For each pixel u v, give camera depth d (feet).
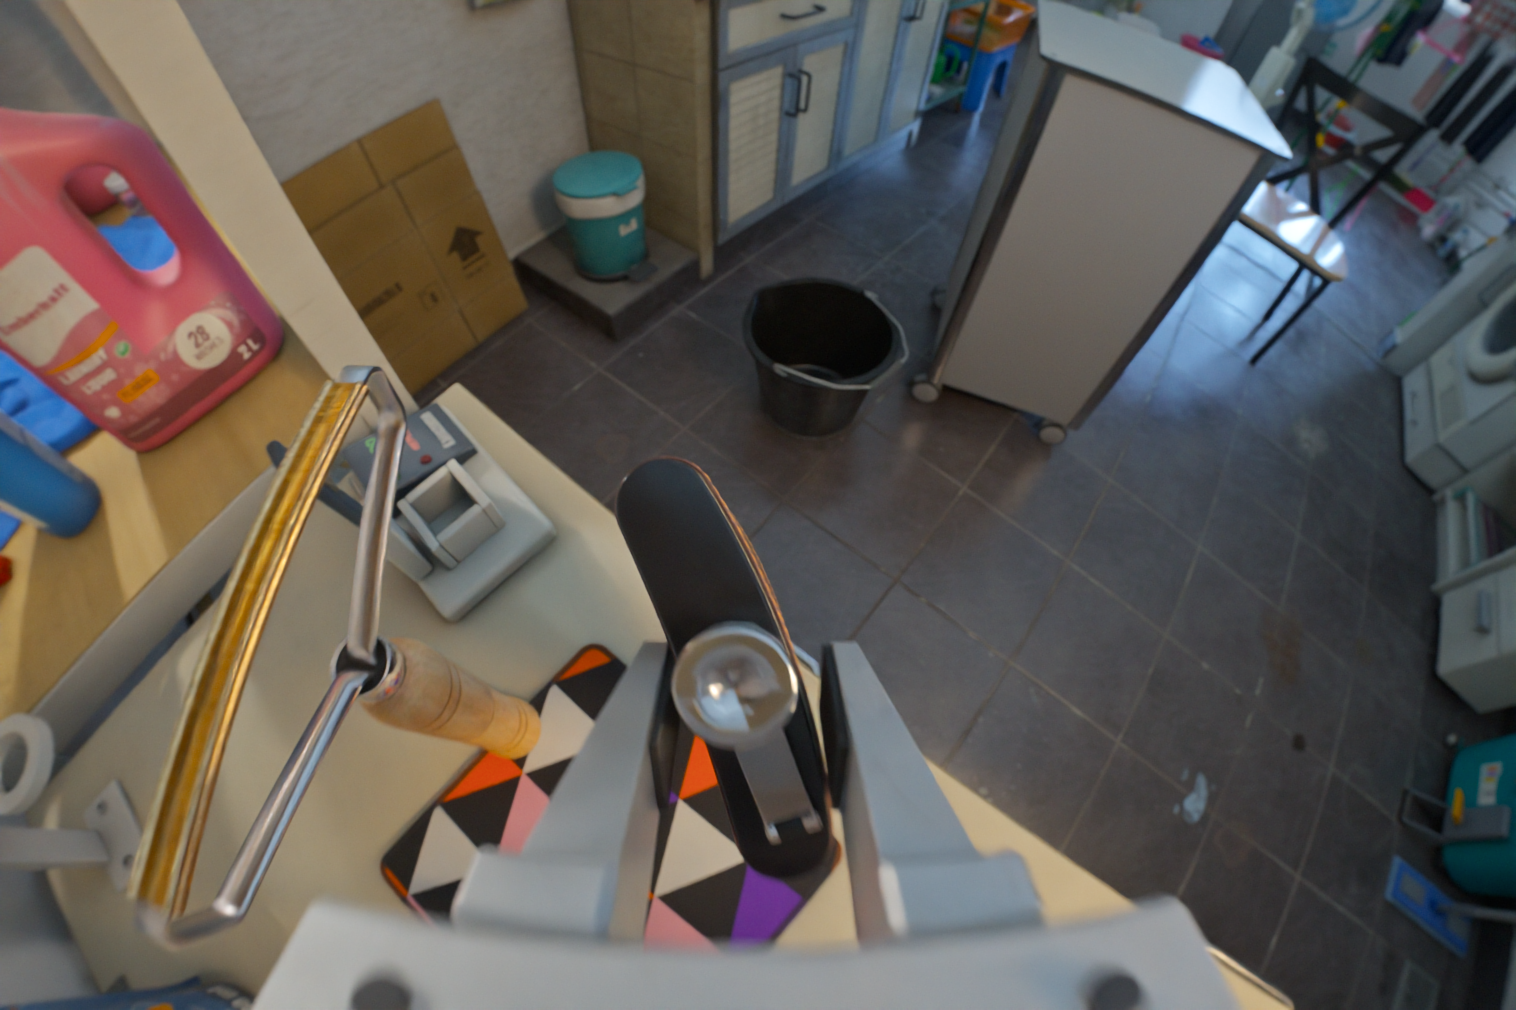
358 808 0.826
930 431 4.683
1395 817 3.291
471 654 0.969
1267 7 7.897
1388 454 5.133
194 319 0.923
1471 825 2.850
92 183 1.369
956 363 4.315
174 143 0.544
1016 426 4.775
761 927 0.793
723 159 4.333
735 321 5.117
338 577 1.011
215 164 0.610
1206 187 2.493
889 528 4.256
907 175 6.518
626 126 4.348
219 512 0.955
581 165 4.126
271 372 1.117
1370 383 5.694
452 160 3.742
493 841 0.821
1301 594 4.204
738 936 0.785
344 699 0.465
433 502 0.994
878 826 0.264
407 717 0.544
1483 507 4.235
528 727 0.860
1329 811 3.340
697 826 0.860
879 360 4.202
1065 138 2.604
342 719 0.452
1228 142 2.245
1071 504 4.455
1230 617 4.071
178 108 0.521
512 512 1.043
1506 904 2.718
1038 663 3.843
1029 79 2.932
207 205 0.636
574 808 0.268
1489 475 4.225
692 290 5.282
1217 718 3.686
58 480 0.810
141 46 0.439
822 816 0.381
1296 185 8.297
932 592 4.046
